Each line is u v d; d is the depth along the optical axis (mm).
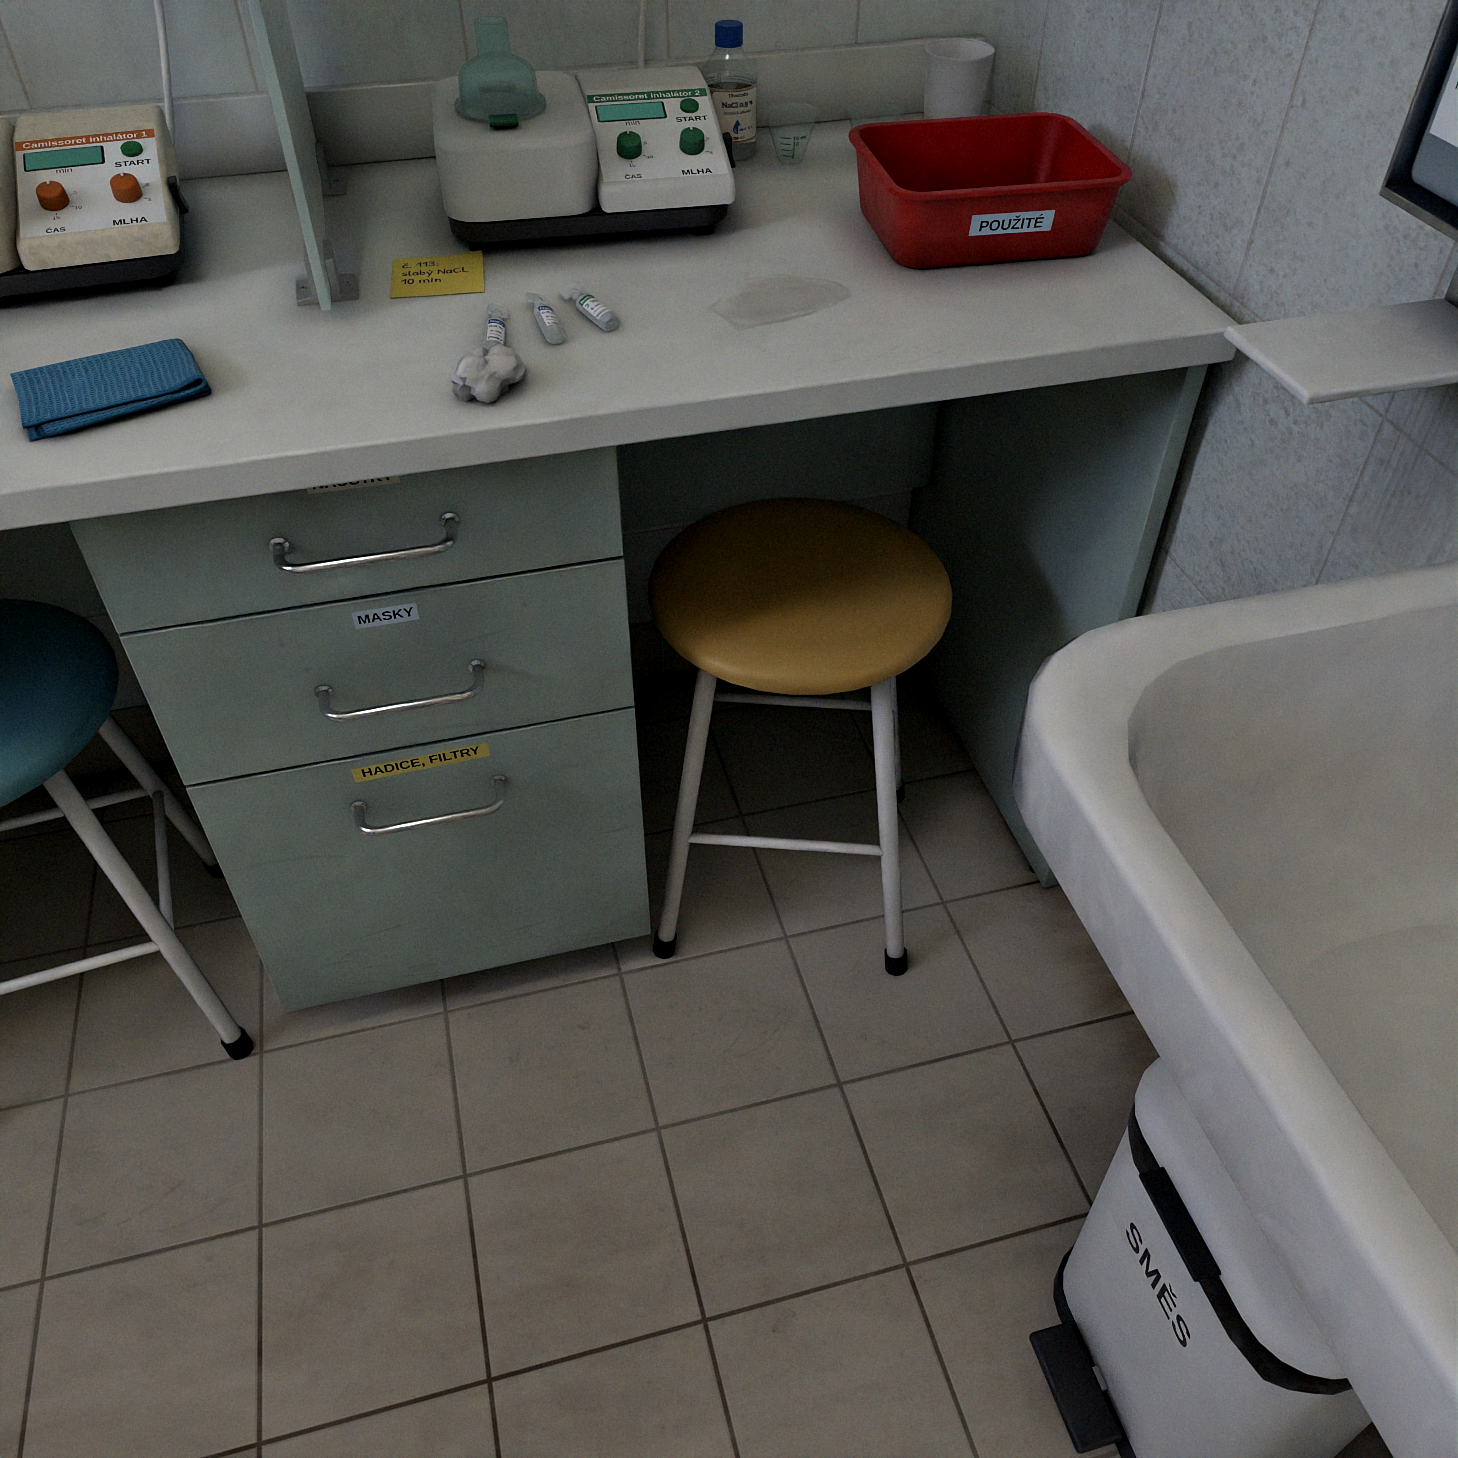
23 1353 1139
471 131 1030
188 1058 1359
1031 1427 1097
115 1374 1126
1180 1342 935
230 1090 1331
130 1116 1309
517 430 882
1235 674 579
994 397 1405
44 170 1012
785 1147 1286
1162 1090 925
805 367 938
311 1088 1333
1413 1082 562
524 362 942
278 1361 1135
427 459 879
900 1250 1210
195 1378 1124
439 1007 1406
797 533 1282
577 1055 1363
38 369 906
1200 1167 881
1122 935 483
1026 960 1455
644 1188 1254
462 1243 1213
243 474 850
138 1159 1275
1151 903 462
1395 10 814
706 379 924
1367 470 913
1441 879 641
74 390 888
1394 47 820
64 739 1075
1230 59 978
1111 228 1126
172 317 994
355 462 866
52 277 990
